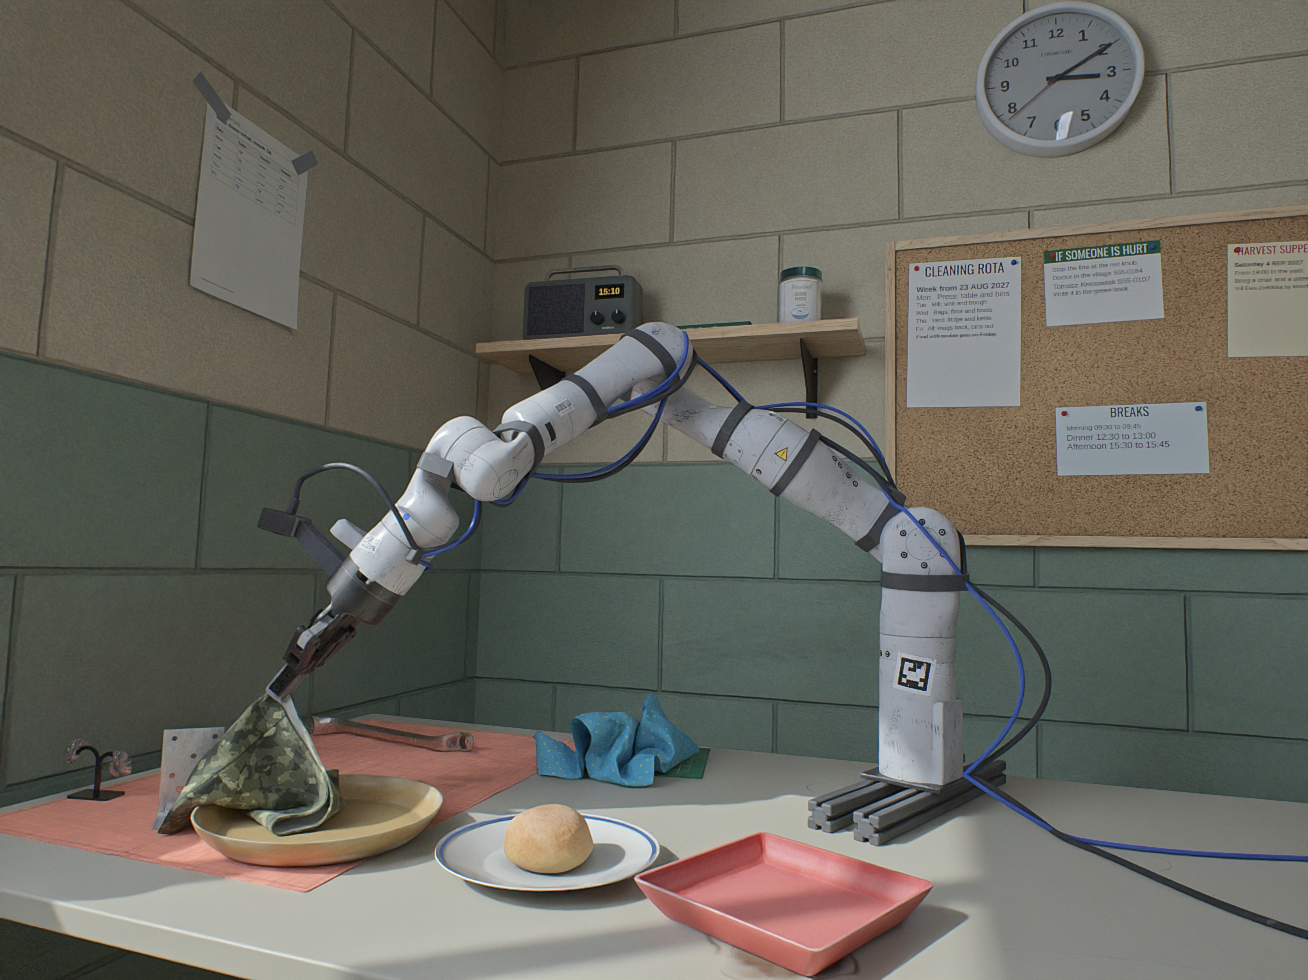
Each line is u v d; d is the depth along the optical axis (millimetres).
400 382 1648
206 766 837
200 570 1190
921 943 635
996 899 724
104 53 1048
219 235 1217
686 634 1770
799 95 1803
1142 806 1026
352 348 1509
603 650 1827
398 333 1642
